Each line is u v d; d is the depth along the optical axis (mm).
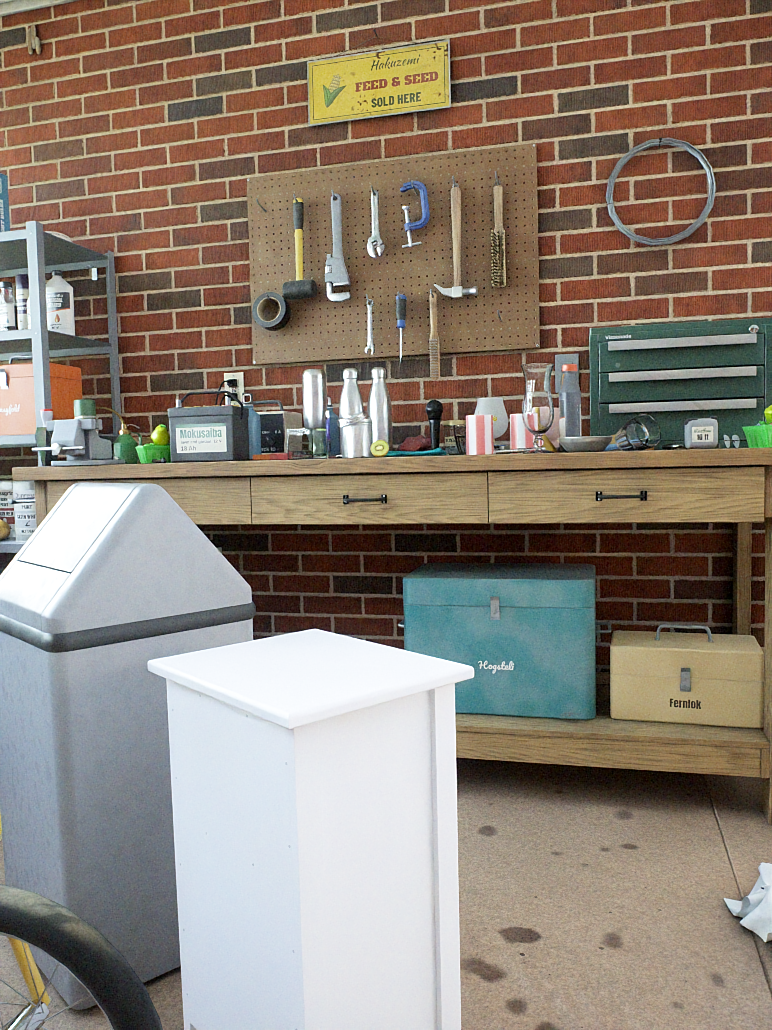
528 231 2491
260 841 1016
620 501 1924
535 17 2459
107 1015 919
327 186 2641
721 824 1925
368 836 1034
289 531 2788
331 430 2623
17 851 1461
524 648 2117
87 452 2271
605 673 2526
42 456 2318
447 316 2573
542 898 1629
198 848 1147
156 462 2292
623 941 1476
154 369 2870
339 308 2661
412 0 2549
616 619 2529
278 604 2815
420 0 2542
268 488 2149
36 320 2496
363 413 2143
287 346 2716
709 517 1876
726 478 1860
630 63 2400
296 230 2629
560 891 1653
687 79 2364
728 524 2426
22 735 1391
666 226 2409
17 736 1413
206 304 2801
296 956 971
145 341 2872
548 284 2508
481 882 1698
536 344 2510
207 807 1118
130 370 2895
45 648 1262
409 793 1078
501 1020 1278
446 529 2645
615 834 1892
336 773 997
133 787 1347
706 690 2016
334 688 1016
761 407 2113
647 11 2378
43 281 2508
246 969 1066
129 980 921
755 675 1979
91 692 1295
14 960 1464
